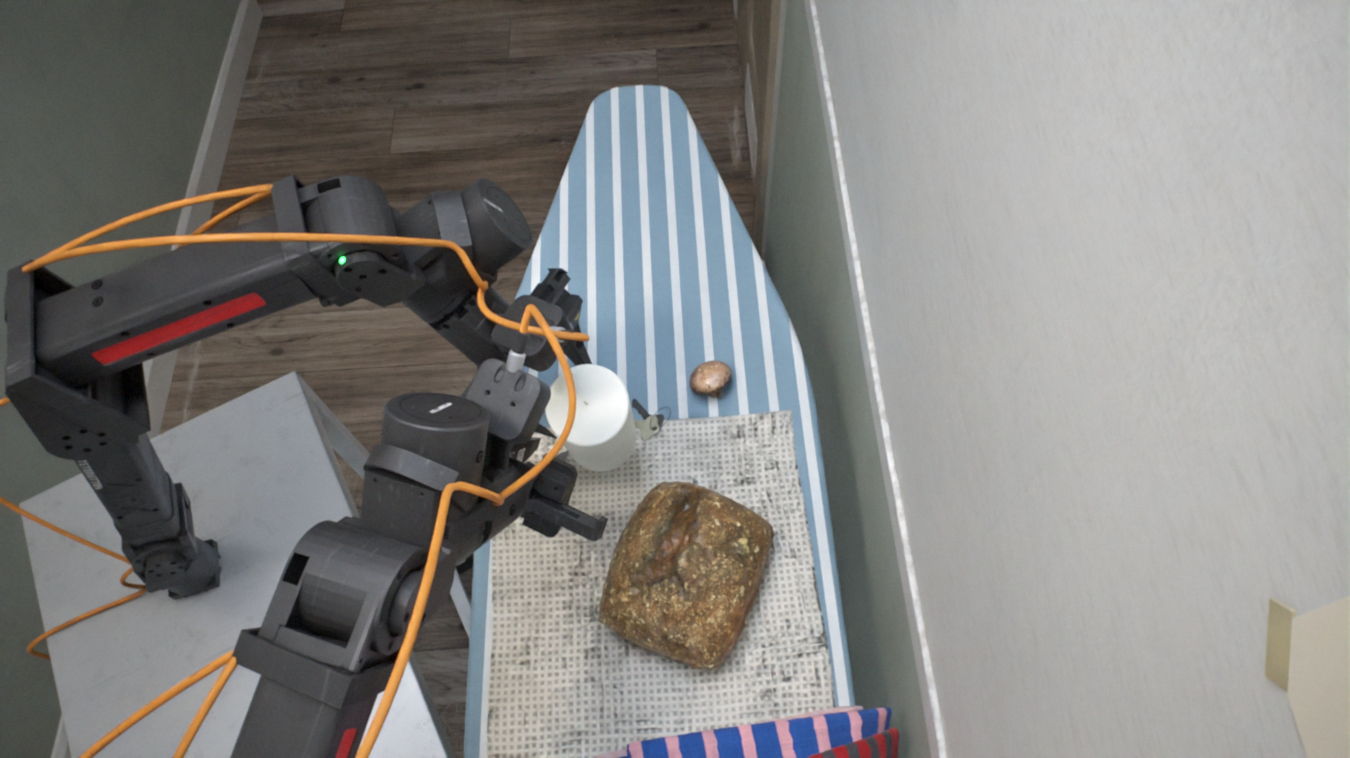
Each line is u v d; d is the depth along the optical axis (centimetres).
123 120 189.0
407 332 205.0
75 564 96.9
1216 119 30.6
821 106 112.4
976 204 56.7
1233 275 30.4
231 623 93.5
